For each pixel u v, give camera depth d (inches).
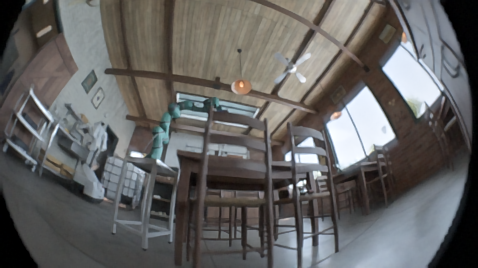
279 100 133.78
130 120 178.71
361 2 47.25
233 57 111.09
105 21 64.11
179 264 19.29
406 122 43.71
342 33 77.46
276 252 30.50
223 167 24.49
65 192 30.77
